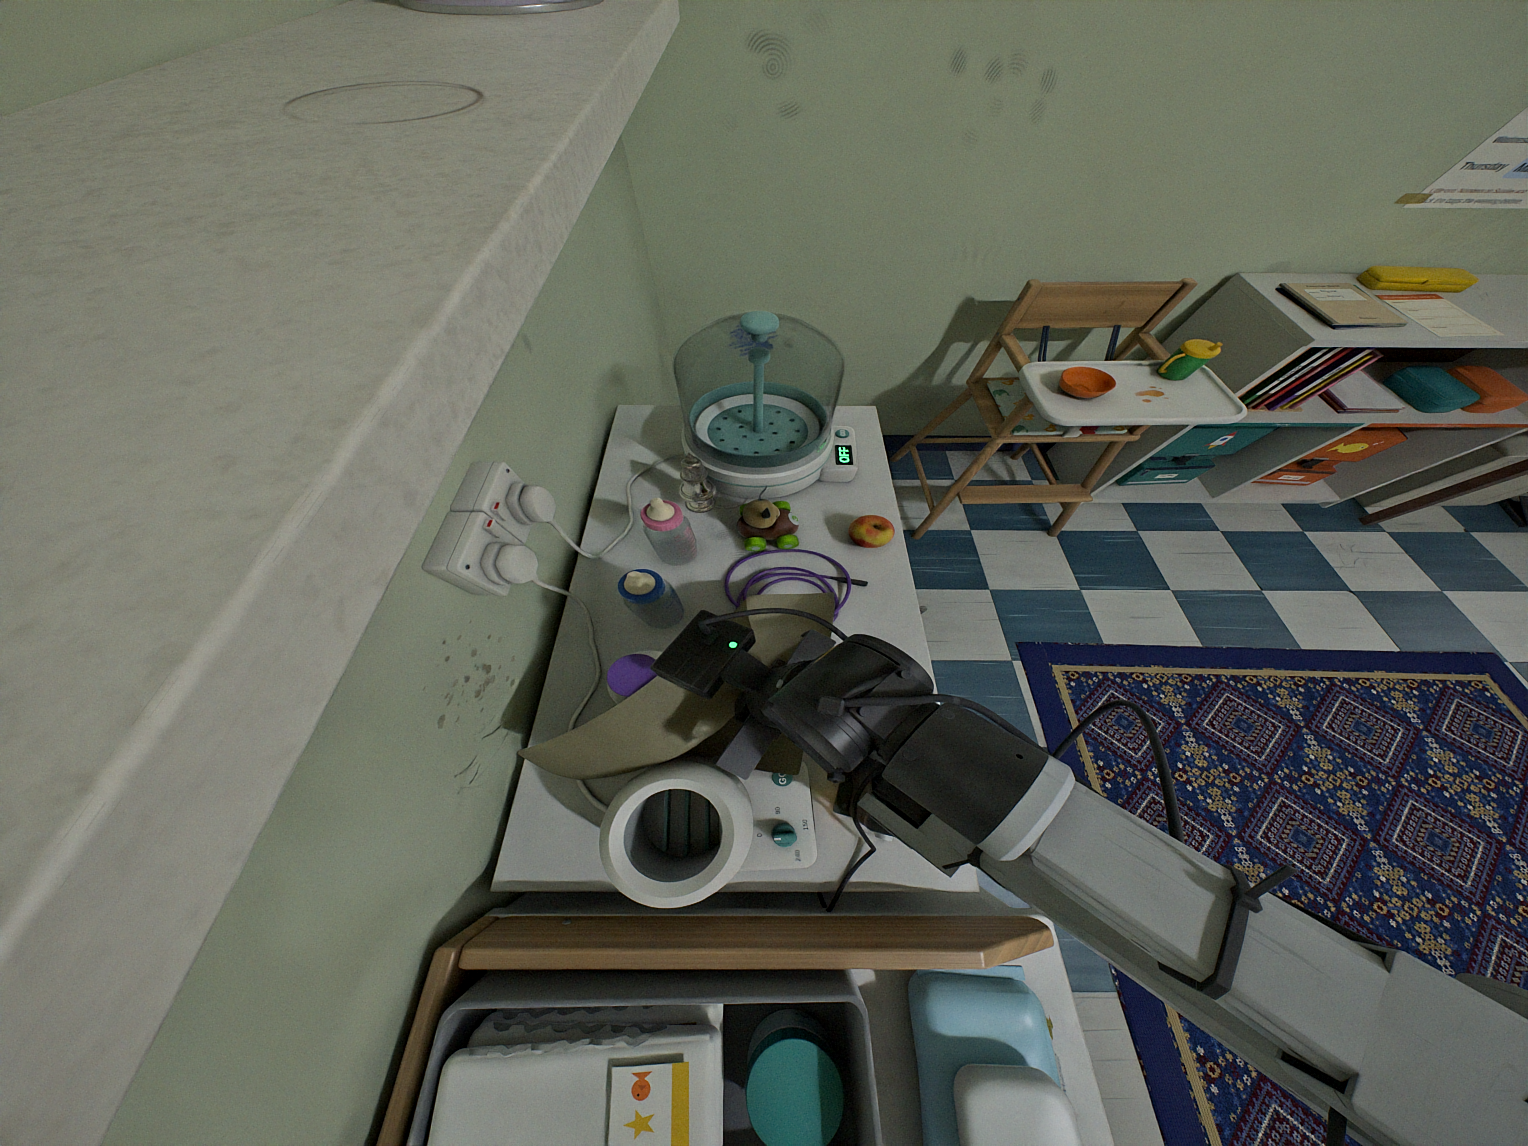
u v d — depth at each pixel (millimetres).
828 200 1025
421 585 373
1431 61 810
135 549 61
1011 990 379
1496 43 788
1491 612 1524
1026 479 1843
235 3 237
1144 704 1347
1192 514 1748
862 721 213
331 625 69
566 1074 315
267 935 256
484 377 107
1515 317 1057
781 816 441
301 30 247
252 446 71
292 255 106
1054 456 1875
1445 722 1323
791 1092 337
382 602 334
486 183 131
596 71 202
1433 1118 120
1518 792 1223
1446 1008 132
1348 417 1294
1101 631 1478
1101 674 1396
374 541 77
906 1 744
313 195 125
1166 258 1149
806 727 222
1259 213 1049
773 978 362
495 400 477
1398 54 801
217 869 55
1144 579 1587
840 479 724
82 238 110
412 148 146
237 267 103
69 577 58
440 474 93
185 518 64
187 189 127
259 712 59
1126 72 824
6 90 165
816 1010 393
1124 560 1630
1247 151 936
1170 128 901
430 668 384
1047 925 413
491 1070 315
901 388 1591
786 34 780
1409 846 1154
